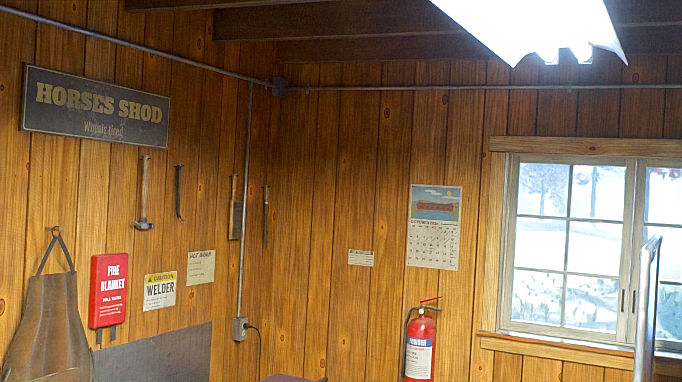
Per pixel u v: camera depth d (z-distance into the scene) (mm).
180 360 3426
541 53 1878
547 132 3518
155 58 3152
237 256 3824
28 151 2569
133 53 3026
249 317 3965
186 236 3419
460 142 3701
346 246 3965
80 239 2814
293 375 4094
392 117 3861
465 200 3686
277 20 3356
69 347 2709
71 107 2720
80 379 2789
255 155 3931
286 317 4118
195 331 3521
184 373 3460
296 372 4086
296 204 4101
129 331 3098
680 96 3271
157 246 3233
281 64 4093
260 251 4032
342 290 3971
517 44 1927
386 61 3806
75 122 2742
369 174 3913
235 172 3764
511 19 1529
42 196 2636
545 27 1780
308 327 4057
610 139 3379
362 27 3172
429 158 3770
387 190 3867
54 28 2644
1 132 2463
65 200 2735
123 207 3022
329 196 4013
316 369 4033
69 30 2708
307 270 4065
